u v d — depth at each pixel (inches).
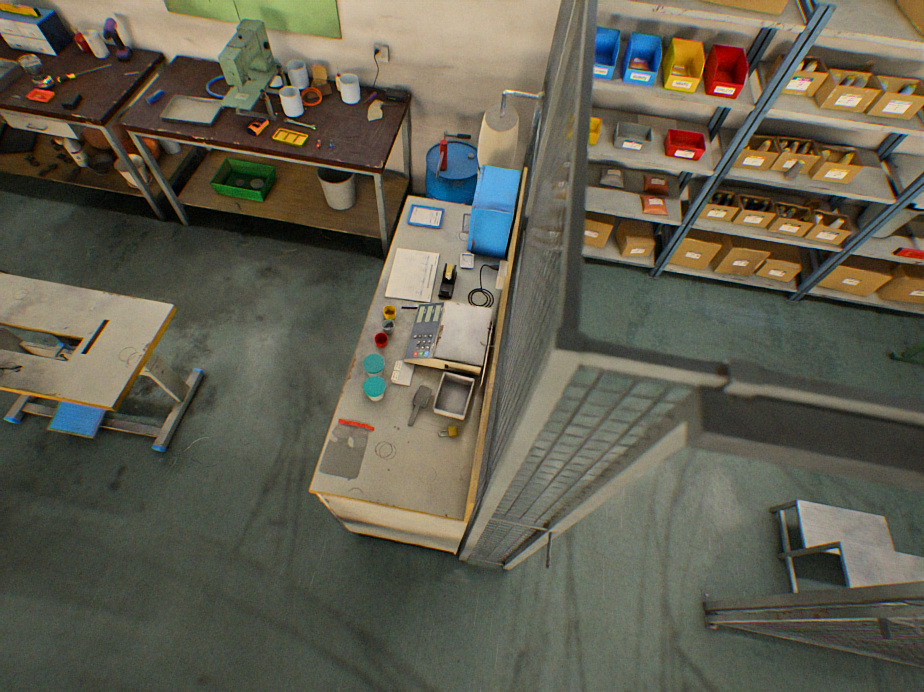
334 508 78.69
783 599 75.15
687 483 109.56
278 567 96.28
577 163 32.35
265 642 89.79
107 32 116.29
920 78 101.87
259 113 116.09
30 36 120.16
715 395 24.82
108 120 114.11
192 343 121.06
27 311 88.93
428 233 96.87
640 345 128.04
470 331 80.57
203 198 136.01
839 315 136.86
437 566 97.92
